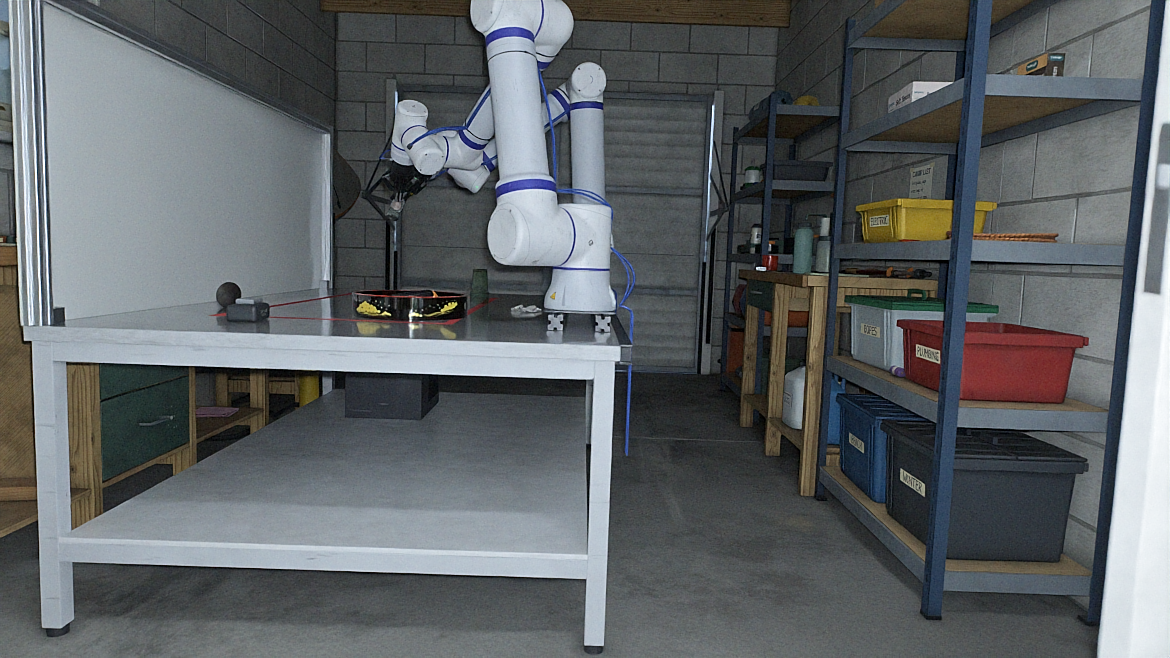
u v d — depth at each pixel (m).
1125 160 1.934
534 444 2.646
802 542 2.440
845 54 2.729
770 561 2.277
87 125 1.813
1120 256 1.846
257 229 2.775
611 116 5.771
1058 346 1.935
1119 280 1.940
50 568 1.688
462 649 1.713
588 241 1.980
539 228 1.876
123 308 1.980
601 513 1.678
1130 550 0.724
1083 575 1.935
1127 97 1.810
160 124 2.122
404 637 1.757
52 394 1.650
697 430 3.978
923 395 2.034
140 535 1.709
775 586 2.103
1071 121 2.106
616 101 5.760
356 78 5.763
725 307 5.163
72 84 1.755
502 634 1.786
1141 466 0.713
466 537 1.766
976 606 2.023
